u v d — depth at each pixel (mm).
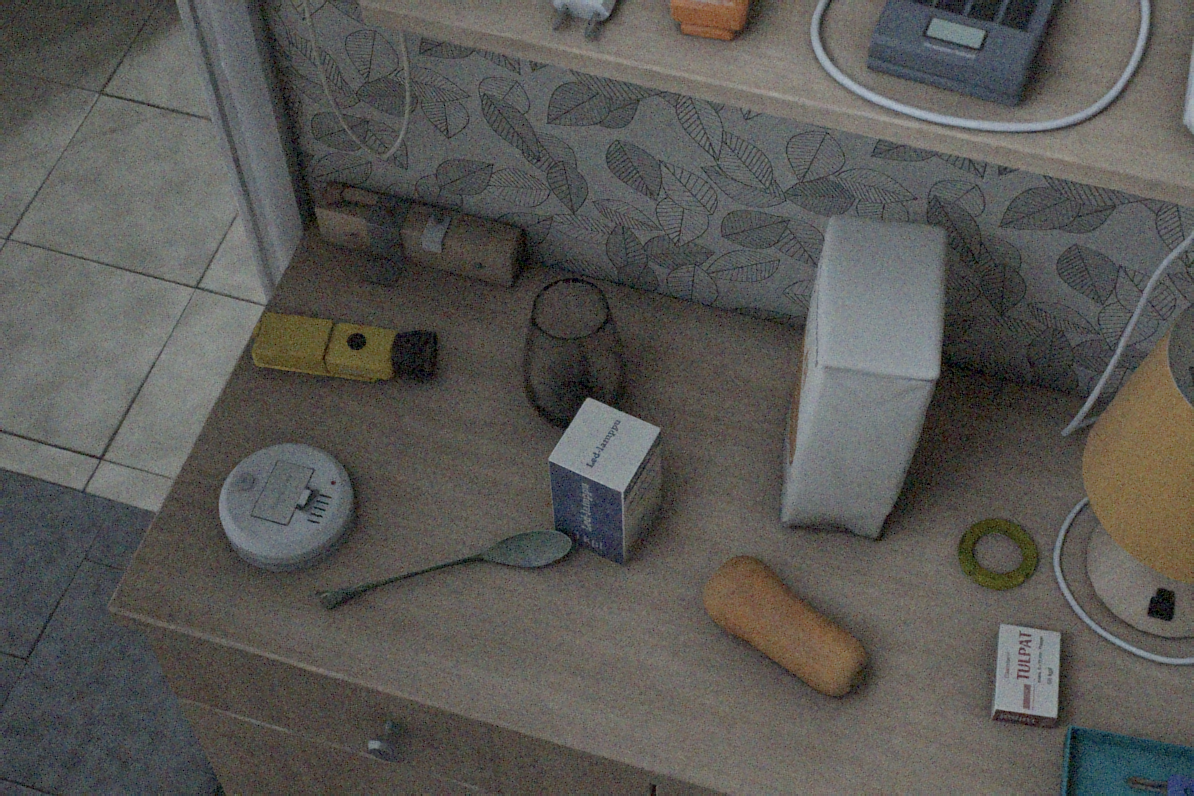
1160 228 1335
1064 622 1407
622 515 1374
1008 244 1400
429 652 1404
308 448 1468
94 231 2699
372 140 1544
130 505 2439
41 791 2221
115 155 2780
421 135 1517
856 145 1364
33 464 2477
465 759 1511
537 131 1466
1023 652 1370
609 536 1412
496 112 1463
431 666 1397
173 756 2241
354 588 1421
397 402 1532
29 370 2562
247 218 1676
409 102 1458
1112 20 1066
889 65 1040
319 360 1531
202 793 2213
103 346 2583
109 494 2449
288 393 1539
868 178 1389
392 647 1407
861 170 1384
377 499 1480
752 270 1525
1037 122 1017
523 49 1075
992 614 1412
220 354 2572
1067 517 1453
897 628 1407
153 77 2866
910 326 1272
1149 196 1013
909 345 1263
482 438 1510
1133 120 1023
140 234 2694
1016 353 1504
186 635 1423
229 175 1631
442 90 1462
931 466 1487
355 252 1621
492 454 1502
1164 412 1204
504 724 1371
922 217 1405
